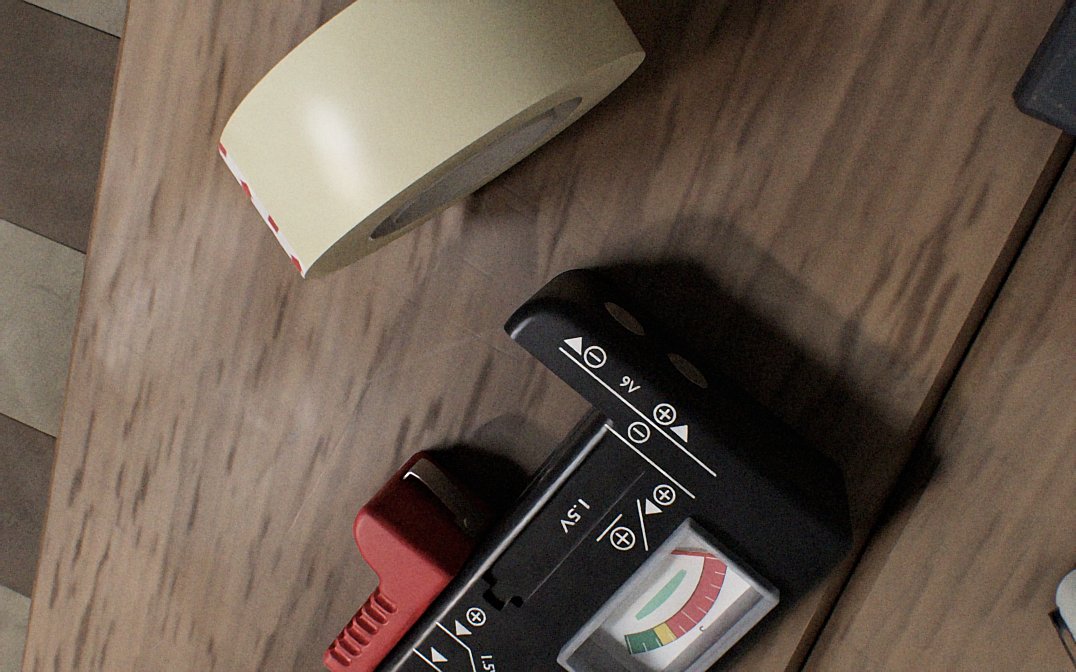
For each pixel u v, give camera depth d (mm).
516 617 149
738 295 152
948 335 145
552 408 165
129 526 195
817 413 154
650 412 135
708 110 145
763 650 168
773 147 144
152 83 166
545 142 150
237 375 179
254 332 175
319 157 104
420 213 136
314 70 101
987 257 141
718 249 150
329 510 182
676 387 134
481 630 152
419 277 164
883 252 144
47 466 1423
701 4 141
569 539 145
